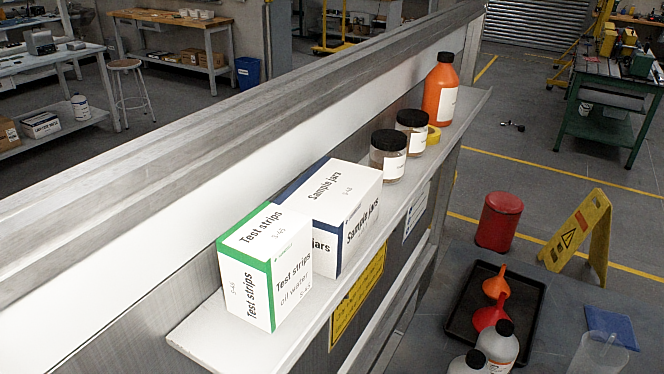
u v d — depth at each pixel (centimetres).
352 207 47.7
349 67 51.3
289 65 563.3
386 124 81.6
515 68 681.3
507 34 831.3
